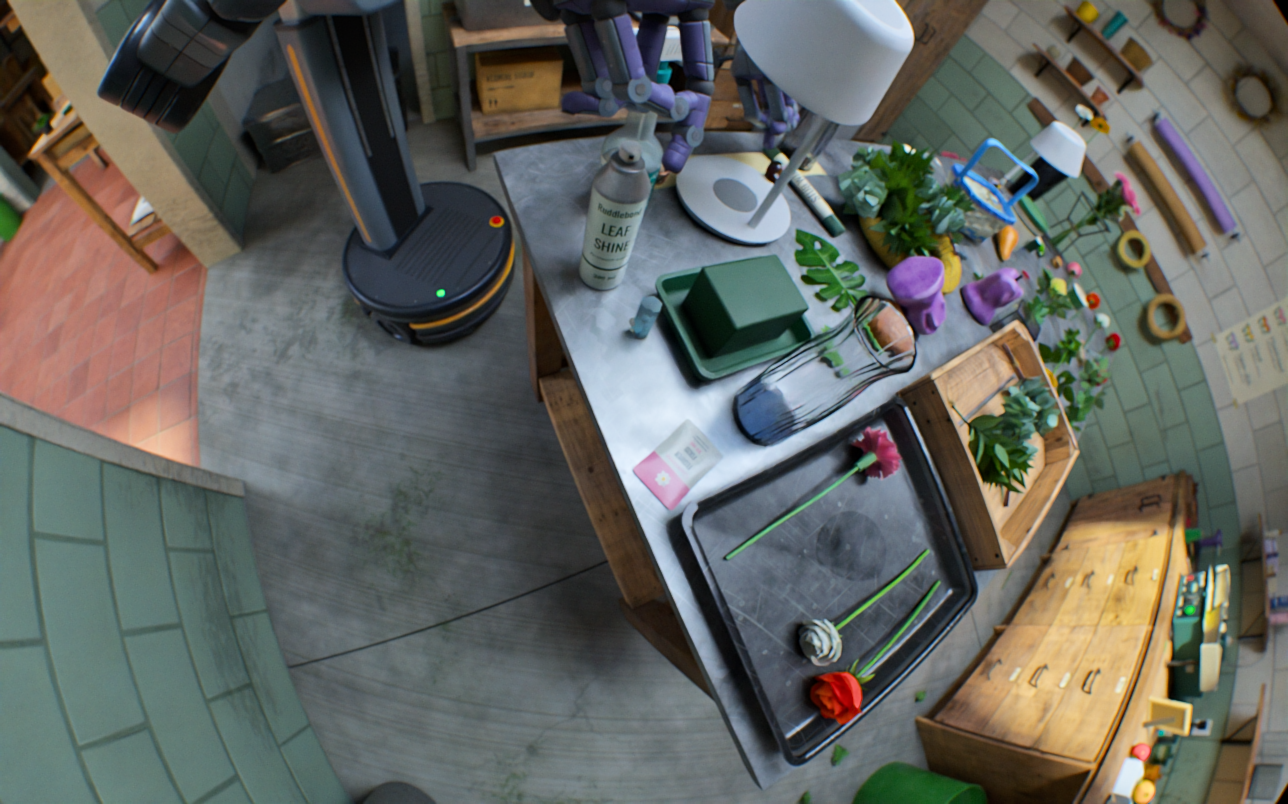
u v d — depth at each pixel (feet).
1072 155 2.157
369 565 3.415
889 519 1.449
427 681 3.160
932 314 1.678
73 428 1.175
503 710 3.224
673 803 3.135
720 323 1.353
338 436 3.748
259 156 4.681
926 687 4.078
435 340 4.178
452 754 2.931
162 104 0.458
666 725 3.467
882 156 1.876
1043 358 2.224
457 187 4.106
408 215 3.615
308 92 1.822
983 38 4.464
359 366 4.044
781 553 1.312
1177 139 1.997
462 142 5.493
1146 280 3.629
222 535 2.681
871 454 1.398
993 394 1.907
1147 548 3.046
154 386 3.218
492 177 5.331
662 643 2.325
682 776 3.274
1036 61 3.800
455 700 3.155
